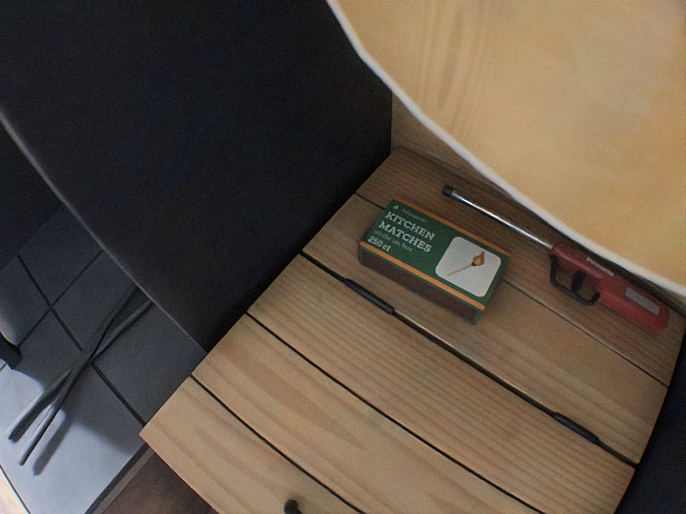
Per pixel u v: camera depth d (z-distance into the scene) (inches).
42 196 14.18
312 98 12.38
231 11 8.09
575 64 5.11
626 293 13.42
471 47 6.12
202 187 10.61
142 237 9.68
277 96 11.05
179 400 13.56
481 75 6.40
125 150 7.96
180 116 8.73
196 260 11.96
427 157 18.22
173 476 18.22
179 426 13.09
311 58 11.25
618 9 4.04
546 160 6.72
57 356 16.54
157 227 9.96
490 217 15.95
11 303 18.09
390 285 15.29
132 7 6.17
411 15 6.36
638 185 5.68
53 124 6.19
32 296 18.23
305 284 15.52
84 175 7.37
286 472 12.24
